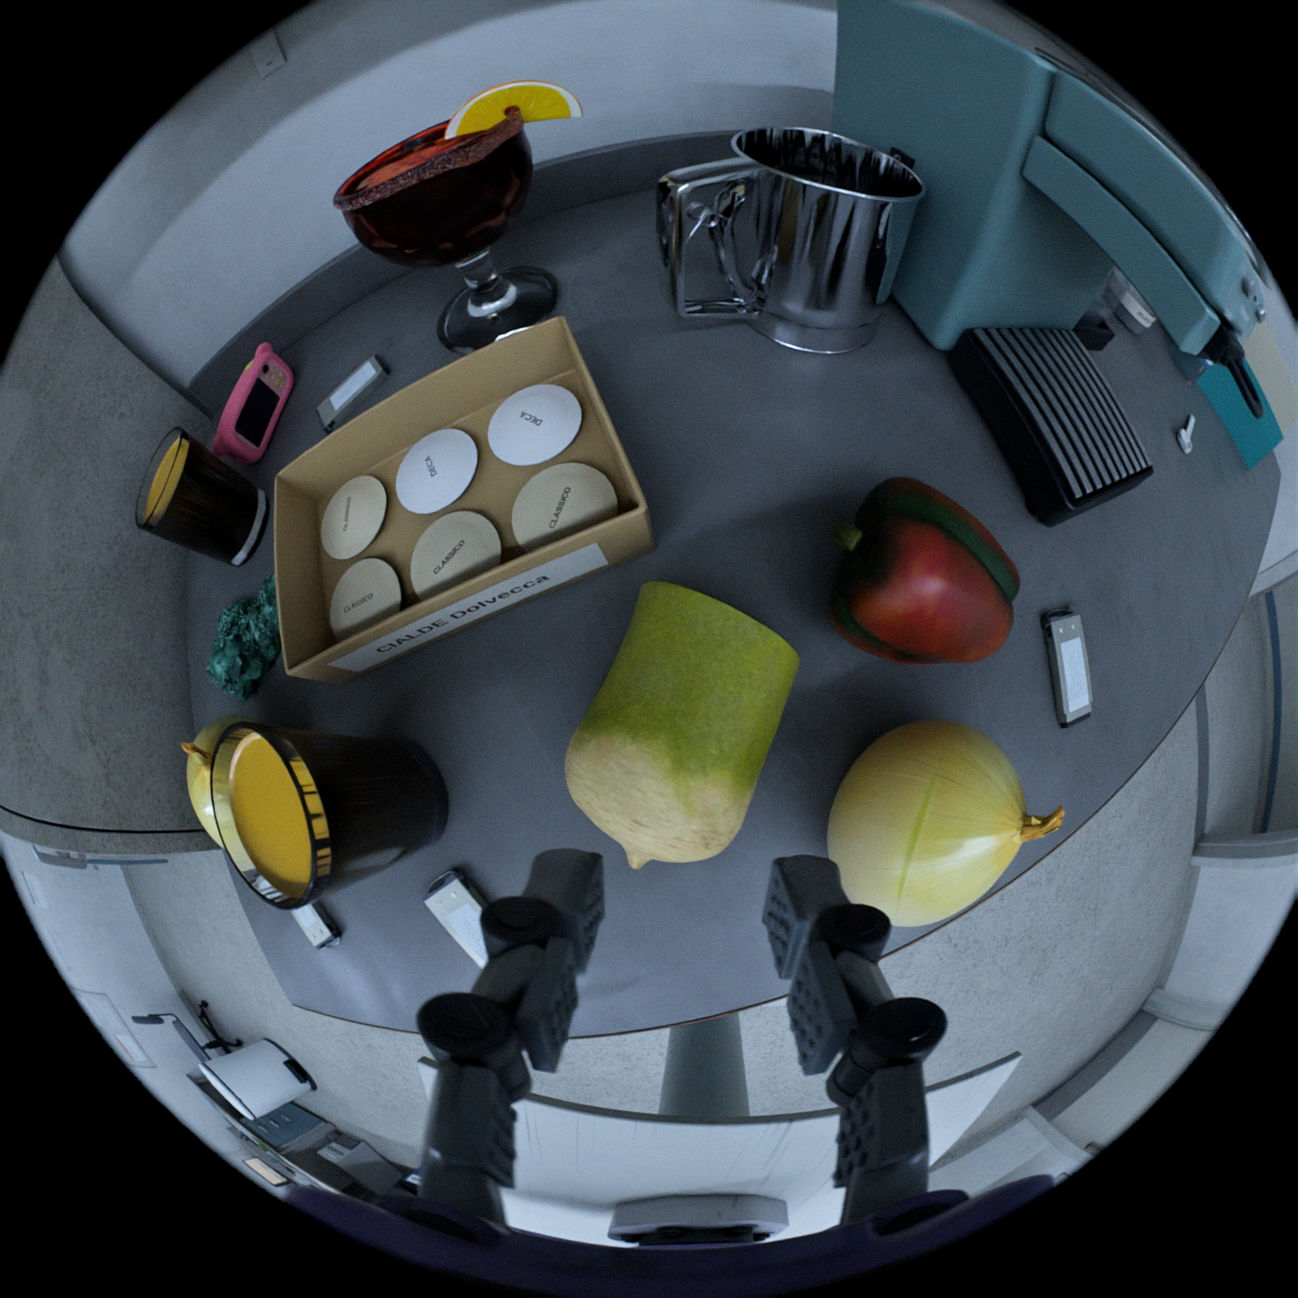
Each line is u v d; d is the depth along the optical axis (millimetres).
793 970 69
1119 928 767
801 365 269
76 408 97
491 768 233
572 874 80
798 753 224
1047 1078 559
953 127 101
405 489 259
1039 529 236
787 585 241
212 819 154
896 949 195
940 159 132
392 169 147
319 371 312
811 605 238
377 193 132
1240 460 221
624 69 197
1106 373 259
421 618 211
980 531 176
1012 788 137
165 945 951
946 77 65
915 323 259
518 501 252
